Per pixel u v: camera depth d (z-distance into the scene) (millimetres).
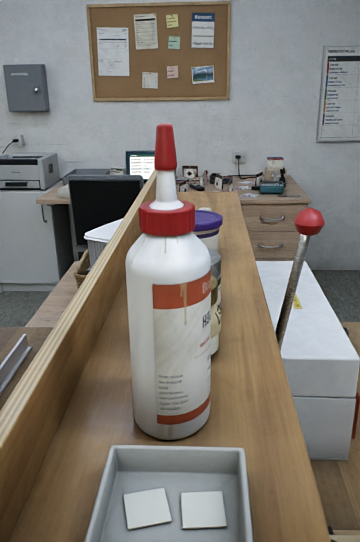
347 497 643
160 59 3314
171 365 287
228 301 503
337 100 3337
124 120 3475
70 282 1671
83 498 267
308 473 282
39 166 3177
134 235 646
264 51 3277
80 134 3524
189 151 3527
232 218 814
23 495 262
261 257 2960
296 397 673
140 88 3384
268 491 270
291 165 3528
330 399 670
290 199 2809
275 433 314
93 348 418
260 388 360
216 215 639
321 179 3553
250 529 224
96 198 2777
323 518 253
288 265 976
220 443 306
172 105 3424
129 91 3394
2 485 235
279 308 791
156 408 300
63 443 308
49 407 304
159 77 3353
